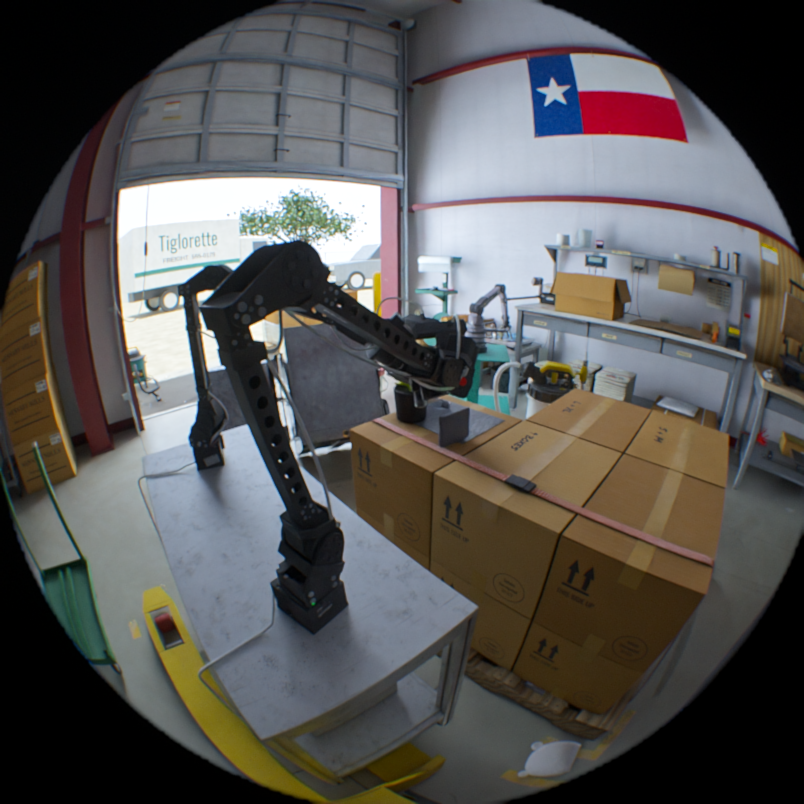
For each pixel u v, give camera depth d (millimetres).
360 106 3258
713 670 95
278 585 546
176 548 681
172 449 1098
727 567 1237
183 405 3321
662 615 549
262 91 2500
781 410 1475
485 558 892
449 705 723
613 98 2060
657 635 558
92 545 1403
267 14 1890
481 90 3097
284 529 540
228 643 483
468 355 772
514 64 2690
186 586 586
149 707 643
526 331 3693
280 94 2632
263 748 642
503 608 887
